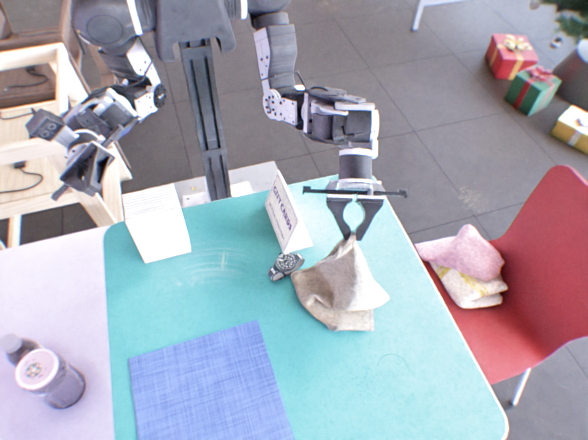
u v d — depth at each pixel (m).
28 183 1.415
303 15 3.045
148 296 0.901
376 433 0.756
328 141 0.785
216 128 1.049
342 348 0.846
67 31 1.610
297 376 0.812
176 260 0.955
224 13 0.797
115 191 1.755
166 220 0.860
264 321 0.876
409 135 2.325
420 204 2.040
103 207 1.491
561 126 2.300
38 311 1.182
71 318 1.173
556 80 2.366
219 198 1.236
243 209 1.045
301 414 0.772
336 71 2.654
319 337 0.859
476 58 2.786
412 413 0.777
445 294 1.265
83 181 0.682
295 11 3.075
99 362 1.104
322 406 0.781
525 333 1.191
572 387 1.547
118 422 0.754
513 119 2.432
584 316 1.075
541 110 2.488
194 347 0.838
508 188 2.117
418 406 0.785
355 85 2.575
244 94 2.495
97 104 0.898
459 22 3.053
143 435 0.742
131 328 0.859
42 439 0.993
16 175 1.434
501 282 1.247
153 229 0.868
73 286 1.231
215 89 0.951
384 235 1.011
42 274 1.251
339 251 0.720
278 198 0.980
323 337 0.859
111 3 0.728
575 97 2.512
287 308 0.894
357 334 0.864
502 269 1.304
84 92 1.668
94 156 0.695
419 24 3.018
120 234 0.992
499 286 1.239
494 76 2.661
